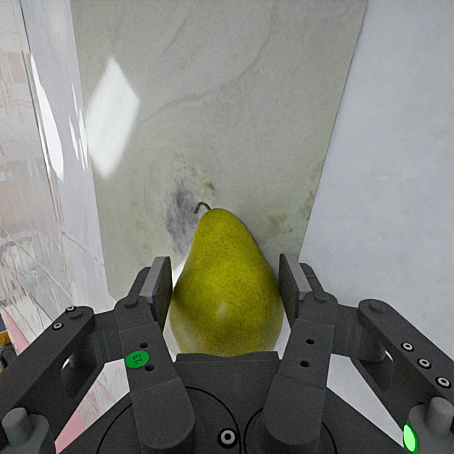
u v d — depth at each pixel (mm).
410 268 132
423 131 112
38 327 748
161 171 220
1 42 326
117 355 117
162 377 80
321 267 161
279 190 160
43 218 436
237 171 174
